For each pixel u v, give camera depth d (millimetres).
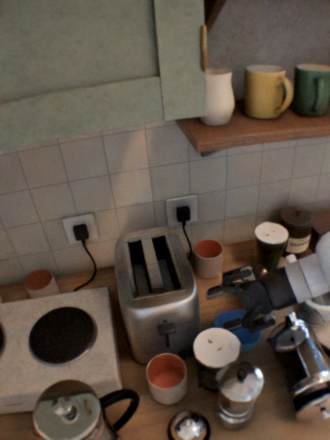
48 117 400
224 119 613
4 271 914
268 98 604
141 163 795
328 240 480
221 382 516
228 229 972
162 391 590
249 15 635
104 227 887
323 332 727
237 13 630
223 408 546
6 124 393
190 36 371
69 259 931
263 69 639
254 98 615
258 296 609
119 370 665
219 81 568
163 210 889
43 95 383
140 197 852
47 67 370
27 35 343
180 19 357
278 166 871
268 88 592
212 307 826
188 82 405
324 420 522
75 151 746
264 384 511
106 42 366
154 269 683
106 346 675
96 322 728
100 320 731
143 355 678
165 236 765
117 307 852
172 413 619
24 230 846
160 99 413
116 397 500
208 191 879
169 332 595
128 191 835
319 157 876
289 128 592
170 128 755
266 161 855
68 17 341
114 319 794
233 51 679
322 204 984
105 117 414
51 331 703
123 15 351
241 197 911
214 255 942
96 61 377
